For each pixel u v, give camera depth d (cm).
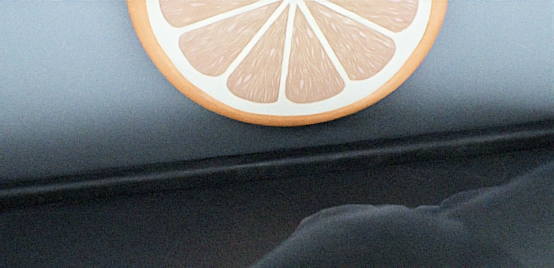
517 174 32.0
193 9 29.2
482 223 7.0
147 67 30.9
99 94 31.2
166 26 29.4
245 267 29.7
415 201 31.4
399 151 32.5
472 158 32.7
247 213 31.4
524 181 7.5
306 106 31.1
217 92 30.6
